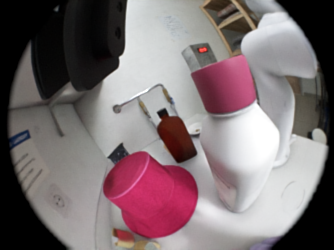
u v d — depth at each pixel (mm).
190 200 196
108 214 215
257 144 54
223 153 75
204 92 72
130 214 153
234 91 55
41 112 147
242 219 95
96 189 282
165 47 568
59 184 124
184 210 172
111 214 224
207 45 548
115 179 207
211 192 202
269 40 53
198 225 134
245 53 117
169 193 197
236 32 812
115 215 219
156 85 549
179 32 572
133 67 528
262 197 106
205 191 214
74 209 114
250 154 55
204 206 176
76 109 438
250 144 57
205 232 110
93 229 108
